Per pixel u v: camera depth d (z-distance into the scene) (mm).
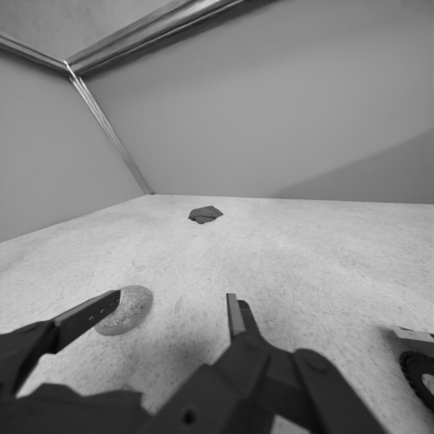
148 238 346
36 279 239
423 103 280
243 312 70
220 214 440
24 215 399
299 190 527
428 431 91
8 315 183
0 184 349
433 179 381
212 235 340
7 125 336
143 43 315
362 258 239
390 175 402
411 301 168
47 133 398
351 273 211
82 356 138
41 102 374
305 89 309
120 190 655
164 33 294
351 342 136
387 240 281
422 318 151
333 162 415
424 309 159
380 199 468
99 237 366
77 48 398
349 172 426
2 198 357
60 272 252
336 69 276
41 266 271
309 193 525
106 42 321
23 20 380
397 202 460
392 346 131
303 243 288
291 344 137
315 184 489
